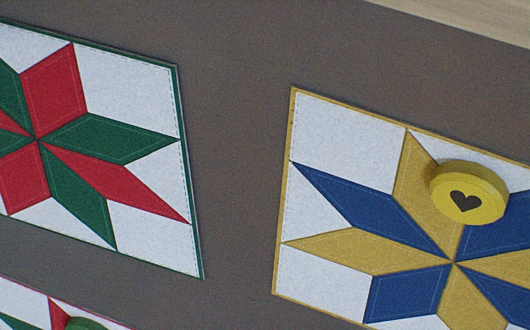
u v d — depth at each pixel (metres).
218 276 0.602
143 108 0.517
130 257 0.616
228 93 0.492
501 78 0.429
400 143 0.474
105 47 0.496
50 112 0.546
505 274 0.512
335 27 0.441
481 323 0.547
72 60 0.511
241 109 0.497
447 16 0.408
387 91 0.456
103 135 0.544
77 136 0.552
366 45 0.442
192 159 0.535
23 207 0.619
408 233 0.516
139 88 0.508
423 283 0.540
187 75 0.493
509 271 0.510
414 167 0.482
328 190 0.514
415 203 0.499
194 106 0.506
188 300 0.631
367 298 0.565
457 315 0.549
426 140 0.467
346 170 0.499
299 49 0.457
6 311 0.722
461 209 0.477
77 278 0.659
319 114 0.479
